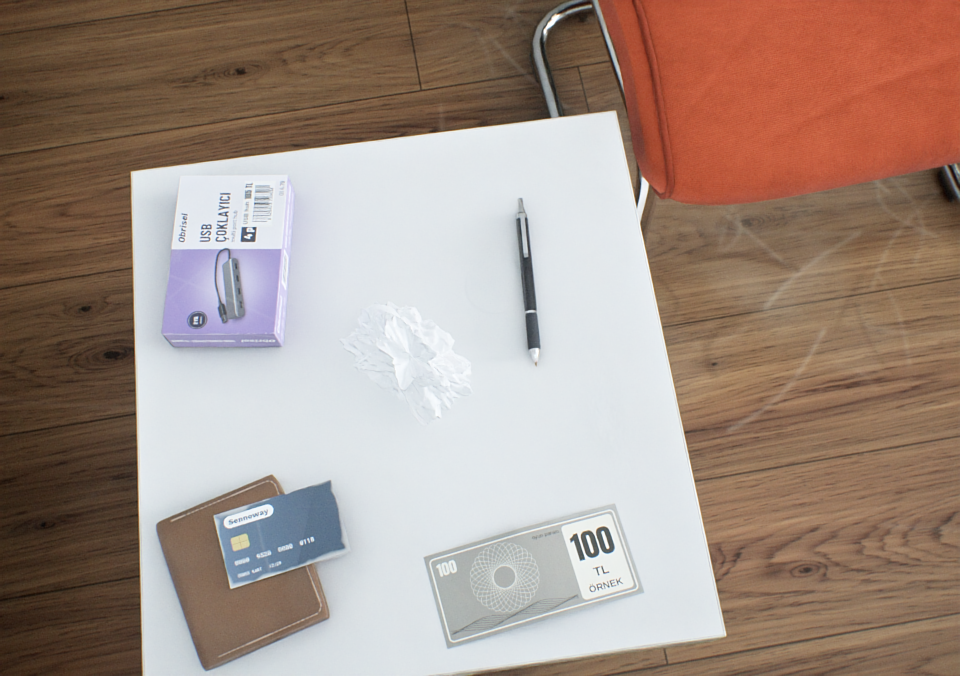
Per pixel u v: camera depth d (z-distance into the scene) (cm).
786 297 131.5
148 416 81.5
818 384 127.5
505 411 81.0
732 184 90.7
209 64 145.2
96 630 119.2
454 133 89.6
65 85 144.5
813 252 133.6
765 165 90.1
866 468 123.8
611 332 83.1
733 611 118.5
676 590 76.1
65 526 123.4
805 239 134.2
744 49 87.7
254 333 80.5
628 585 76.2
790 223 135.0
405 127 141.1
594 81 143.0
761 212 135.7
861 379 127.6
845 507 122.3
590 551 76.9
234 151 140.4
